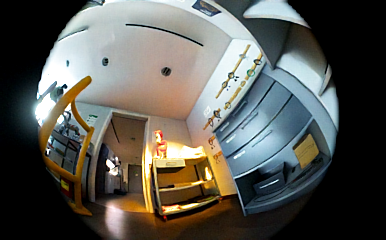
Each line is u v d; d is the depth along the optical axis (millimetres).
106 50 821
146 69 1394
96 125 1200
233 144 596
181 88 1874
